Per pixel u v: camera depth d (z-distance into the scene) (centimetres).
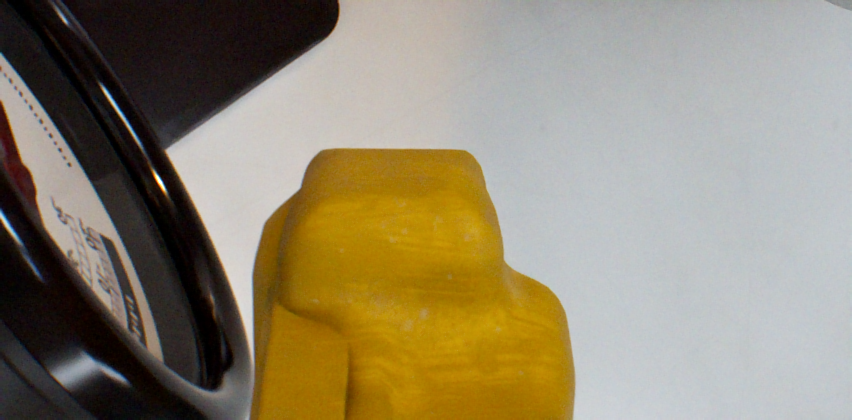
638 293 25.2
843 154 26.4
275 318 11.9
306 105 21.5
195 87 20.6
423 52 22.1
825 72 25.6
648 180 24.6
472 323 12.1
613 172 24.3
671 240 25.2
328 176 12.3
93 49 17.8
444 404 11.6
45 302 12.7
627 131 24.1
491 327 12.1
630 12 23.5
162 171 17.9
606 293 24.9
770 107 25.3
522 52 22.8
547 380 11.9
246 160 21.3
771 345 26.9
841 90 25.9
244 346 16.6
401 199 12.0
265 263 12.6
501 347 12.0
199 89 20.6
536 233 23.9
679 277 25.5
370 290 11.9
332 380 11.3
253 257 21.8
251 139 21.3
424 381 11.7
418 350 11.9
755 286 26.3
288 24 20.9
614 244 24.7
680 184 24.9
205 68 20.5
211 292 17.2
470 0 22.2
